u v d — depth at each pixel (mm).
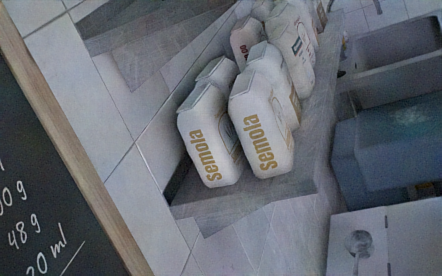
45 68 778
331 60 1274
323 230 1914
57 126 732
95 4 937
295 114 1010
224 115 947
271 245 1421
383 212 1840
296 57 1111
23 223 651
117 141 897
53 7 829
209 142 915
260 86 878
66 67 822
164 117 1063
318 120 1022
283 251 1492
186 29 866
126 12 942
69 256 708
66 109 799
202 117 899
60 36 827
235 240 1225
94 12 909
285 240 1528
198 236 1073
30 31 768
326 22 1548
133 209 893
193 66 1246
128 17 865
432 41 2721
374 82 2373
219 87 1022
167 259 949
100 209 774
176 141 1084
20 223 646
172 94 1118
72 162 744
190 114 904
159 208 966
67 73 821
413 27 2720
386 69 2330
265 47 1029
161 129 1041
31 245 654
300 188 868
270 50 1018
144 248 894
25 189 667
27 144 688
